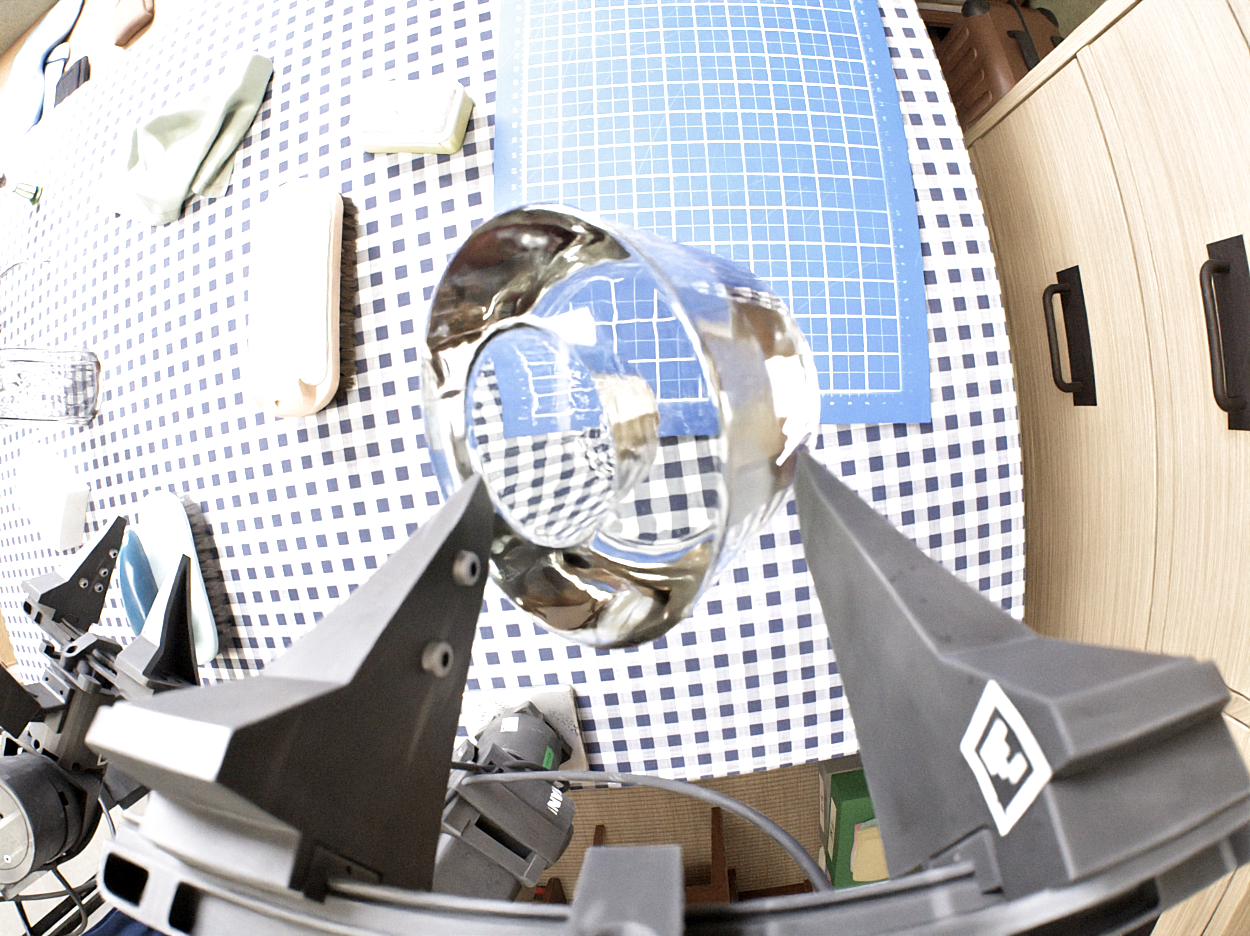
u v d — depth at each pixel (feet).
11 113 1.620
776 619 1.251
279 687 0.207
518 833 0.833
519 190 1.192
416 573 0.287
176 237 1.270
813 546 0.340
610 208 1.184
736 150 1.151
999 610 0.218
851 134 1.127
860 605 0.279
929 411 1.176
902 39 1.093
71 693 0.665
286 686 0.209
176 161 1.169
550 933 0.167
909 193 1.131
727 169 1.157
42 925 2.025
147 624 0.791
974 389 1.170
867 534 0.280
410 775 0.265
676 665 1.276
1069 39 0.958
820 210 1.152
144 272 1.287
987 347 1.158
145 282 1.290
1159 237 0.910
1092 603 1.357
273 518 1.317
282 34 1.193
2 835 0.405
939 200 1.133
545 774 0.736
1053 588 1.575
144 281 1.290
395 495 1.285
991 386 1.166
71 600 0.800
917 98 1.109
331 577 1.319
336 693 0.212
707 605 1.258
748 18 1.112
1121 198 1.009
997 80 2.126
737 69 1.130
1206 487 0.885
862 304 1.165
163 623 0.804
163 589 0.837
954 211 1.133
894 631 0.242
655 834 4.290
